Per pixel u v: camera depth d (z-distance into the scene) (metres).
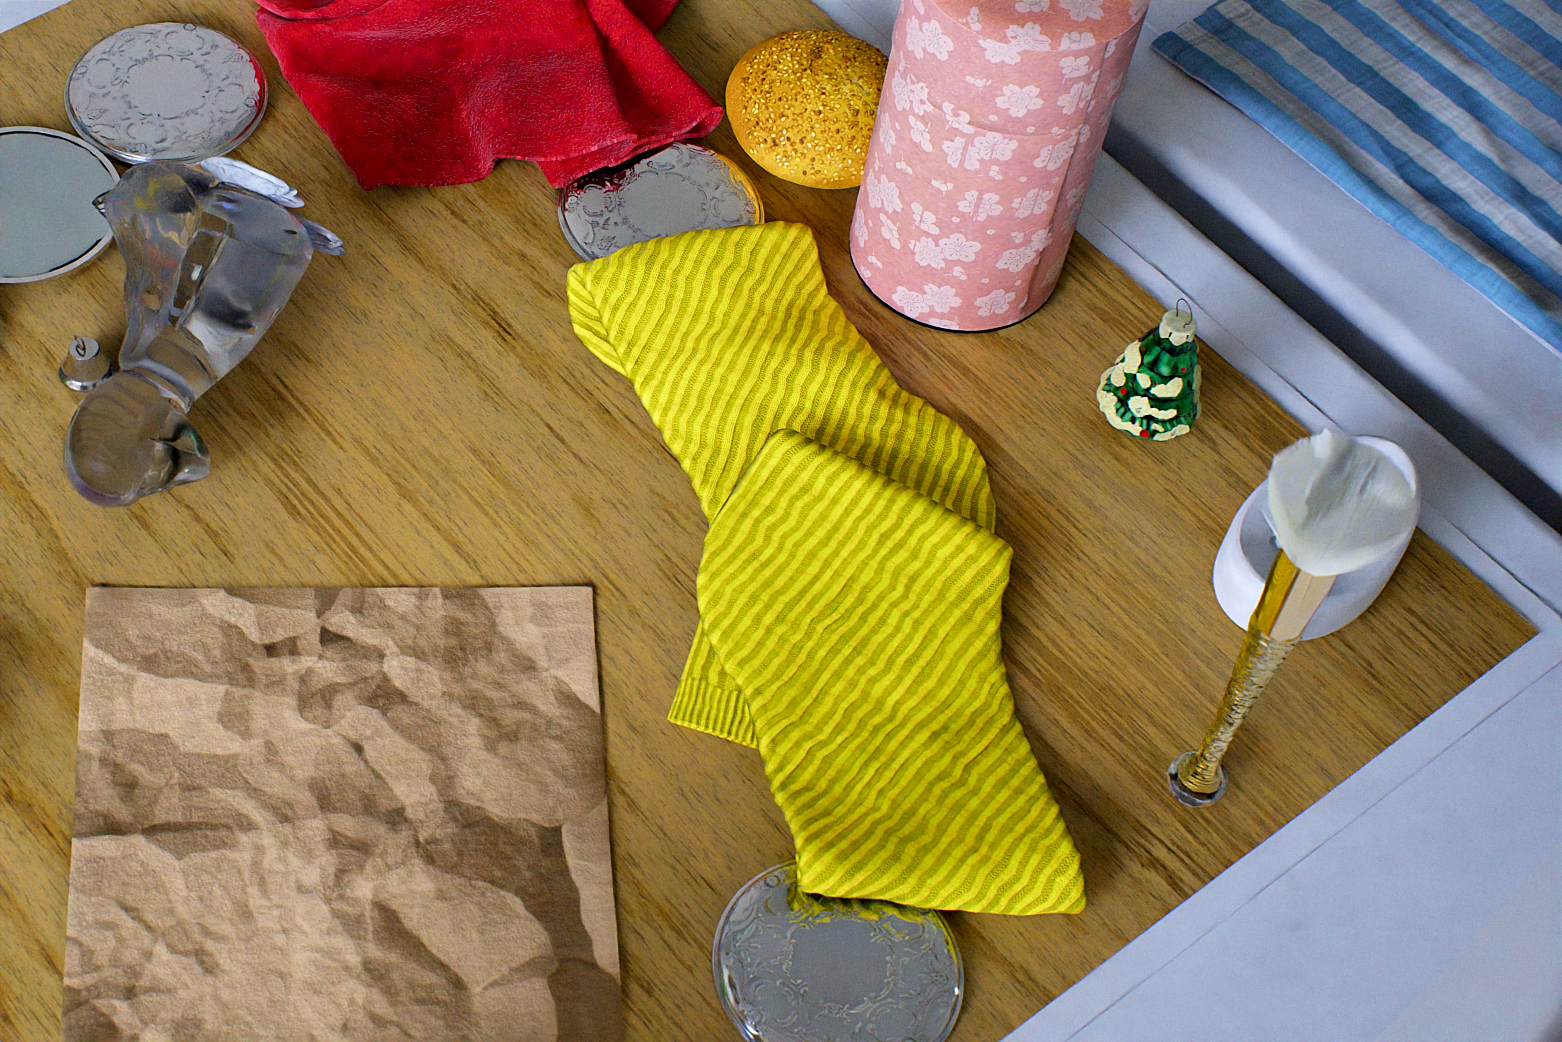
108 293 1.050
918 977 0.886
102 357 1.017
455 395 1.028
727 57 1.142
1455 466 1.034
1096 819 0.932
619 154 1.083
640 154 1.096
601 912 0.900
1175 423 1.013
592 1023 0.876
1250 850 0.928
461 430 1.018
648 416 1.027
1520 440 1.054
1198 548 1.002
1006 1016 0.887
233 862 0.905
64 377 1.020
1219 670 0.971
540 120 1.096
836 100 1.081
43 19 1.136
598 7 1.131
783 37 1.106
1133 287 1.077
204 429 1.013
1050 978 0.896
